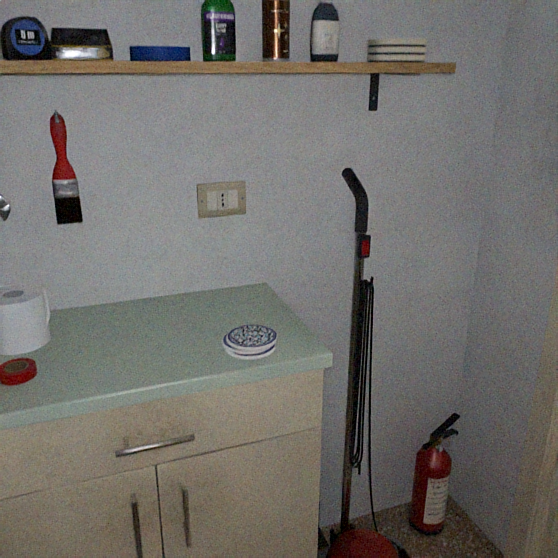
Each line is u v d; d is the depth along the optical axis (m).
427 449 1.689
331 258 1.466
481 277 1.630
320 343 1.104
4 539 0.963
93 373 0.994
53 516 0.982
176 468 1.040
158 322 1.192
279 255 1.410
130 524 1.045
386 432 1.741
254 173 1.316
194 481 1.064
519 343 1.515
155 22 1.138
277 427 1.092
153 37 1.146
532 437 1.492
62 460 0.953
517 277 1.493
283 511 1.169
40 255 1.207
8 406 0.898
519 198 1.454
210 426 1.036
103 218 1.228
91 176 1.191
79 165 1.176
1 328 1.037
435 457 1.668
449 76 1.413
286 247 1.409
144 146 1.209
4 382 0.955
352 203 1.434
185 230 1.302
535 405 1.468
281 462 1.124
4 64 0.882
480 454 1.729
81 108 1.142
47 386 0.954
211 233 1.327
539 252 1.411
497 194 1.528
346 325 1.553
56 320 1.199
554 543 1.556
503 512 1.658
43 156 1.146
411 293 1.597
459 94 1.440
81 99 1.136
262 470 1.114
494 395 1.636
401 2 1.306
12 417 0.885
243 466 1.094
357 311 1.376
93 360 1.038
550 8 1.295
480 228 1.608
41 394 0.930
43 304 1.083
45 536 0.990
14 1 1.043
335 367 1.588
